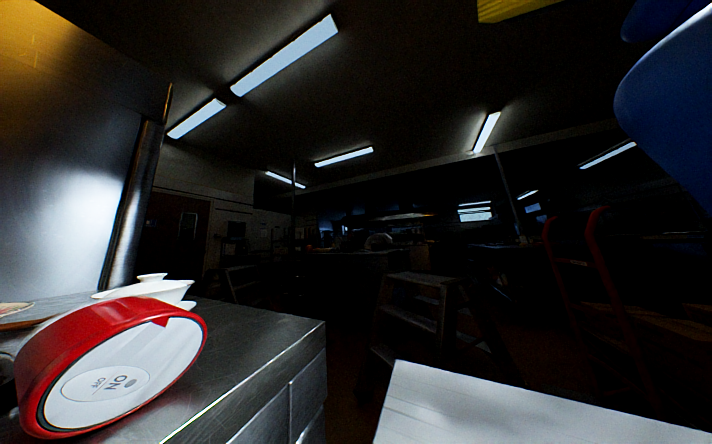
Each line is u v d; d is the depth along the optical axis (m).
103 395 0.101
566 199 5.759
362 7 1.183
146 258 2.066
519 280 1.730
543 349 1.161
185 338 0.135
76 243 0.486
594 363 0.834
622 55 1.579
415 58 1.529
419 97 1.948
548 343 1.223
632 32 0.179
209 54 1.430
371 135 2.604
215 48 1.389
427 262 3.709
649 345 0.842
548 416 0.146
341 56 1.487
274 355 0.163
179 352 0.131
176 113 2.030
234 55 1.445
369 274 1.521
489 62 1.591
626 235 1.369
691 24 0.055
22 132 0.445
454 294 0.750
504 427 0.139
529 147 2.832
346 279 1.613
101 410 0.100
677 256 2.762
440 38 1.385
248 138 2.552
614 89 1.951
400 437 0.135
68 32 0.534
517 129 2.608
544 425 0.139
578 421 0.141
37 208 0.446
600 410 0.149
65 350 0.100
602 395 0.787
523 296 1.724
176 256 2.307
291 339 0.189
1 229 0.404
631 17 0.173
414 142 2.838
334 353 1.212
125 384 0.108
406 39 1.382
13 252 0.412
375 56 1.499
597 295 1.392
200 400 0.117
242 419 0.127
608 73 1.752
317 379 0.201
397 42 1.400
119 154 0.584
